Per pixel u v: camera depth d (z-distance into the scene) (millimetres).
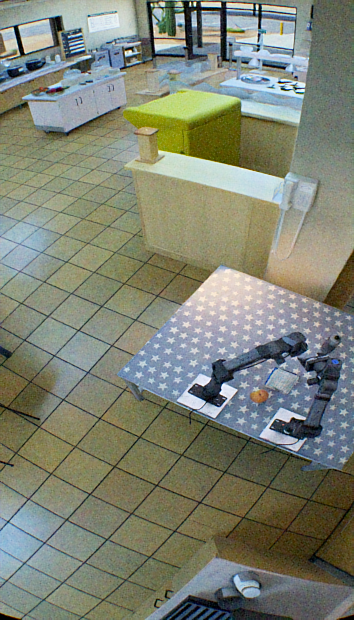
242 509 2038
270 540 1860
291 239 2132
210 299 2288
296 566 1398
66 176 4353
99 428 2456
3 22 4505
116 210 3871
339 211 1770
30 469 2237
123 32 7217
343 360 1994
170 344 2105
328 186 1666
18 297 3197
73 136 5093
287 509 2012
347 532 1679
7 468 2231
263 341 2096
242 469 2235
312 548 1779
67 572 1686
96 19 6174
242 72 7277
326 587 1001
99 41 6903
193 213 2733
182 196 2617
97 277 3306
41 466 2257
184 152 3092
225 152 3461
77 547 1843
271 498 2078
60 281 3293
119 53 7102
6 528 1902
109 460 2301
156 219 3008
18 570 1654
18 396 2609
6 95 5633
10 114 6083
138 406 2562
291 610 921
